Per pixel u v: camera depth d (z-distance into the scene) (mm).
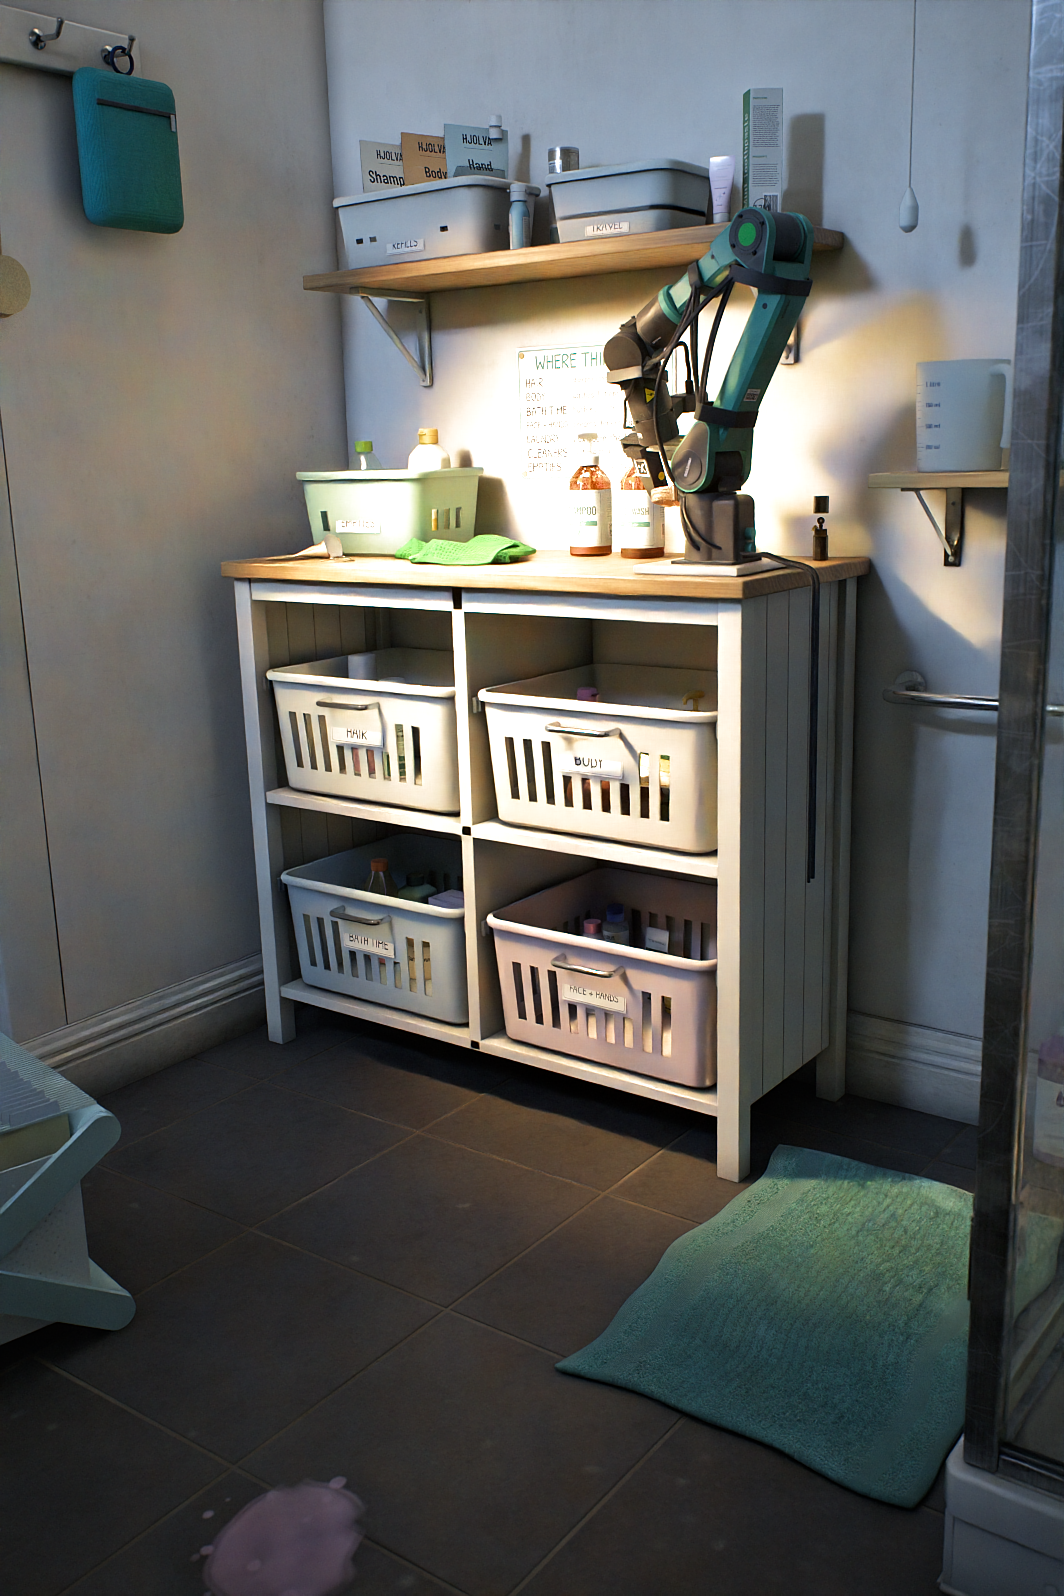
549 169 2169
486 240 2178
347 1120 2234
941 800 2105
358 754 2483
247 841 2552
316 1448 1501
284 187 2444
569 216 2065
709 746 1918
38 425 2125
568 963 2079
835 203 2017
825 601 2041
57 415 2149
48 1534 1391
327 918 2406
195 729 2428
